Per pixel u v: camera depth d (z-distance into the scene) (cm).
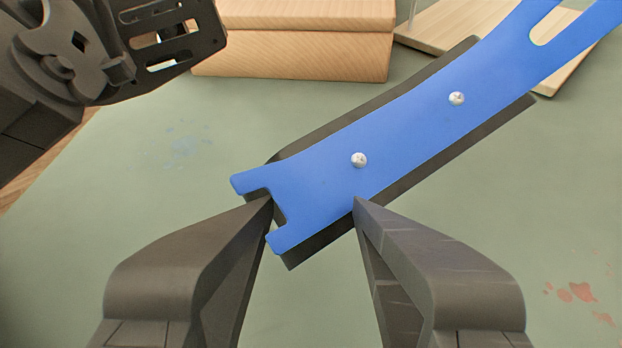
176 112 35.9
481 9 45.4
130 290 7.0
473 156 29.4
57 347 20.4
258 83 38.9
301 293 21.9
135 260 7.6
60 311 21.9
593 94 34.3
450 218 25.2
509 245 23.5
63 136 11.8
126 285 7.0
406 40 41.7
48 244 25.5
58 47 12.1
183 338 6.7
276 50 36.5
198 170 29.9
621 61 38.1
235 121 34.4
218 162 30.5
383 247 10.1
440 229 24.6
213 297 10.8
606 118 31.8
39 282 23.4
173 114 35.7
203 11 20.4
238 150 31.4
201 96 37.7
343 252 23.8
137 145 32.6
